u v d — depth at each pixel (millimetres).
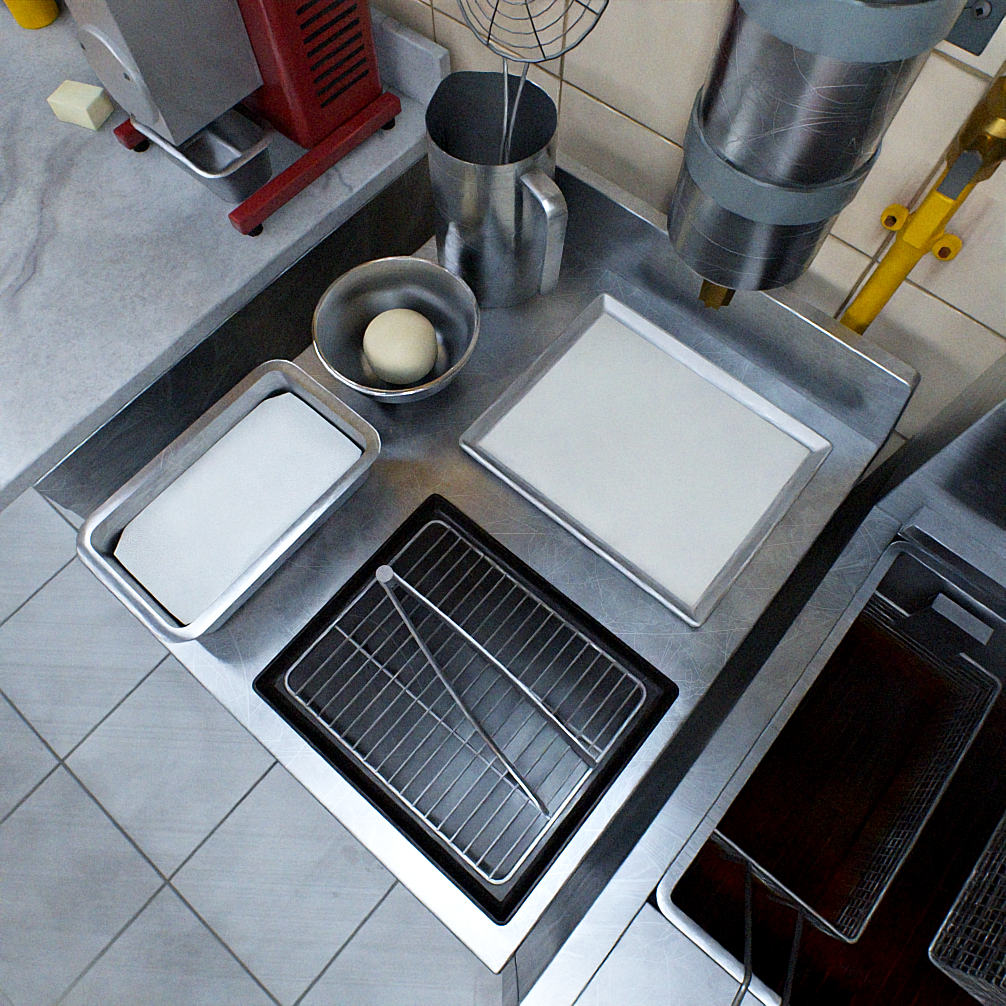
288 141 919
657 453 744
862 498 823
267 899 1386
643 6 673
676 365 784
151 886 1394
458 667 665
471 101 710
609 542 708
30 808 1448
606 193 752
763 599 689
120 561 666
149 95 716
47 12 1000
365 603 688
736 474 735
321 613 671
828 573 699
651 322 792
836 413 757
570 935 584
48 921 1370
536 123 712
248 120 846
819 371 729
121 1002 1319
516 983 636
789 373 761
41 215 875
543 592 688
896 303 727
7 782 1466
